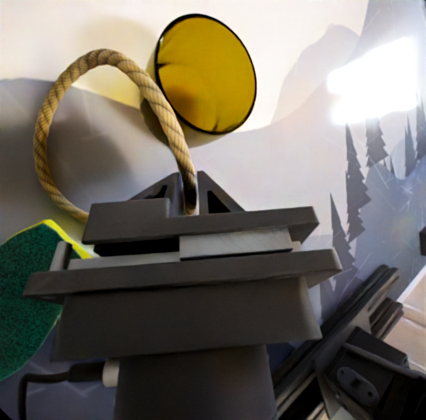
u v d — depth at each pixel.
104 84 0.183
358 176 0.368
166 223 0.076
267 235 0.075
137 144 0.200
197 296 0.066
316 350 0.317
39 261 0.151
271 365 0.307
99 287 0.065
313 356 0.300
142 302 0.066
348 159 0.350
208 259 0.069
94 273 0.067
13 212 0.162
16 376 0.170
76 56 0.172
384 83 0.383
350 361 0.303
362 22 0.340
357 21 0.333
